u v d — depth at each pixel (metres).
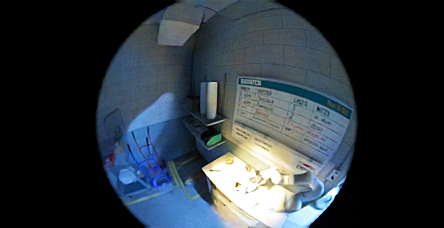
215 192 1.218
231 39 0.710
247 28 0.521
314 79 0.338
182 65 1.370
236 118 0.987
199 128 1.398
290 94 0.507
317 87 0.339
